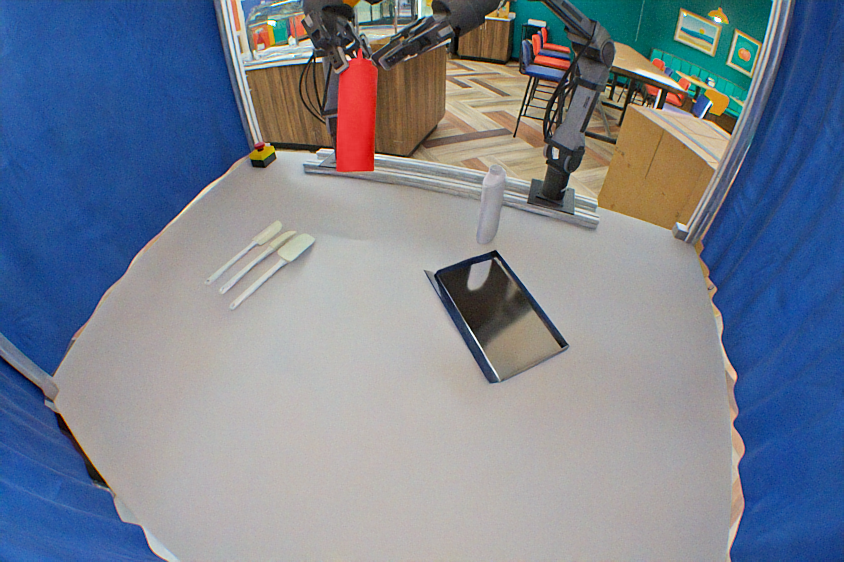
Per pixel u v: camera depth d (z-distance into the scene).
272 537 0.365
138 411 0.466
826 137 0.247
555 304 0.648
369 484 0.433
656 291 0.670
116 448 0.407
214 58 0.777
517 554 0.361
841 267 0.247
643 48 4.079
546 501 0.411
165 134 0.726
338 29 0.369
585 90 0.615
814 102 0.261
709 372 0.527
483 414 0.507
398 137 2.245
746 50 2.977
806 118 0.297
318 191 0.908
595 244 0.767
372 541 0.377
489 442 0.476
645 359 0.559
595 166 2.545
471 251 0.743
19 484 0.136
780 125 0.386
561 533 0.376
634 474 0.422
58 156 0.403
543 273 0.702
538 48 2.880
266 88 2.204
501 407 0.514
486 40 4.674
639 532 0.357
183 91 0.724
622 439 0.463
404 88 1.939
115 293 0.661
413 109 2.182
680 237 0.788
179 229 0.825
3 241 0.301
